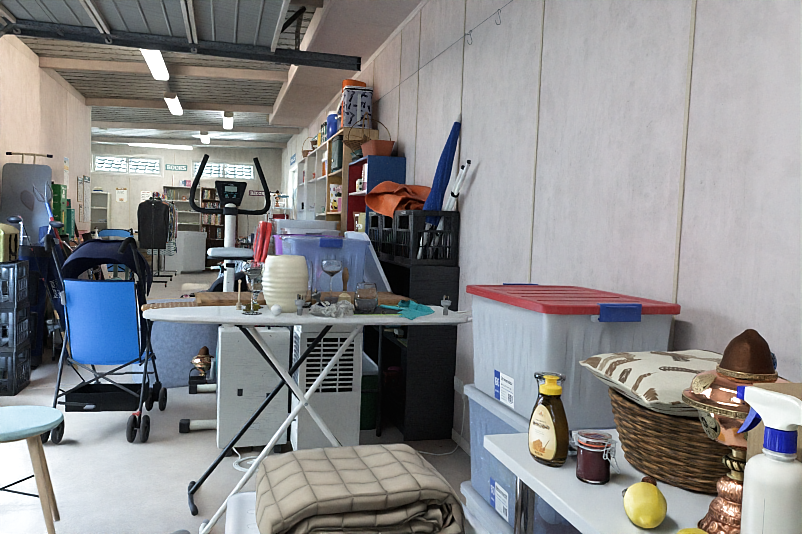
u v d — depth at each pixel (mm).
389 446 1832
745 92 1703
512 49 3087
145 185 14747
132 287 3507
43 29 4500
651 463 1194
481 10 3474
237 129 11599
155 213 11231
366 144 4957
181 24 4364
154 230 11238
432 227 4039
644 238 2091
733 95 1742
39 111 6711
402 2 4503
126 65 6864
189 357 4698
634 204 2146
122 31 4561
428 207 3693
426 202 3721
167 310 2357
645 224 2088
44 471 2519
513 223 3033
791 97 1566
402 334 4055
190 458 3306
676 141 1955
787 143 1573
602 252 2319
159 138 13376
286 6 3803
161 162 14798
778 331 1586
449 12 3974
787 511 717
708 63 1835
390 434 3798
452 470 3274
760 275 1642
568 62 2580
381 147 4797
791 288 1553
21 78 6114
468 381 3540
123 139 13257
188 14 4143
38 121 6686
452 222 3691
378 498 1518
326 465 1686
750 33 1692
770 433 739
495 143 3255
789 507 716
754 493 737
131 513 2678
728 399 929
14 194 5600
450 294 3698
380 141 4784
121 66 6853
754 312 1657
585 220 2432
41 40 6065
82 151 8763
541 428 1244
